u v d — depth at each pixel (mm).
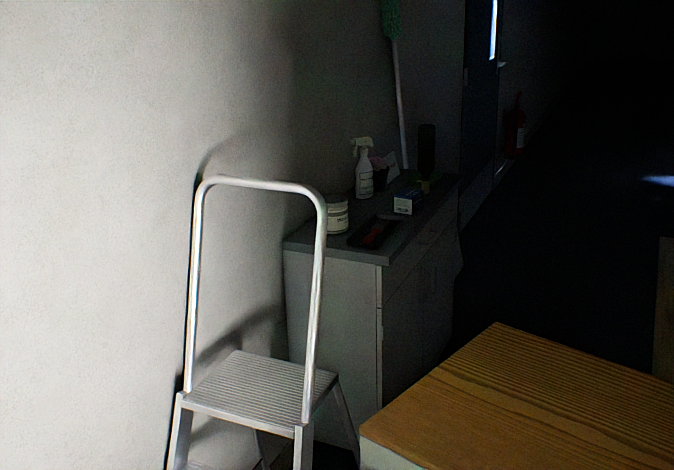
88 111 1430
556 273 4010
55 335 1427
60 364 1450
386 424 1547
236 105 1935
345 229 2309
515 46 5531
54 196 1376
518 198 5230
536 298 3733
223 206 1942
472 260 4217
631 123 7285
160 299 1734
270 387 1701
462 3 3934
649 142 6569
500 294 3791
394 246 2189
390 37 2812
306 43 2268
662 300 2742
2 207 1267
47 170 1351
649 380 1670
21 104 1276
